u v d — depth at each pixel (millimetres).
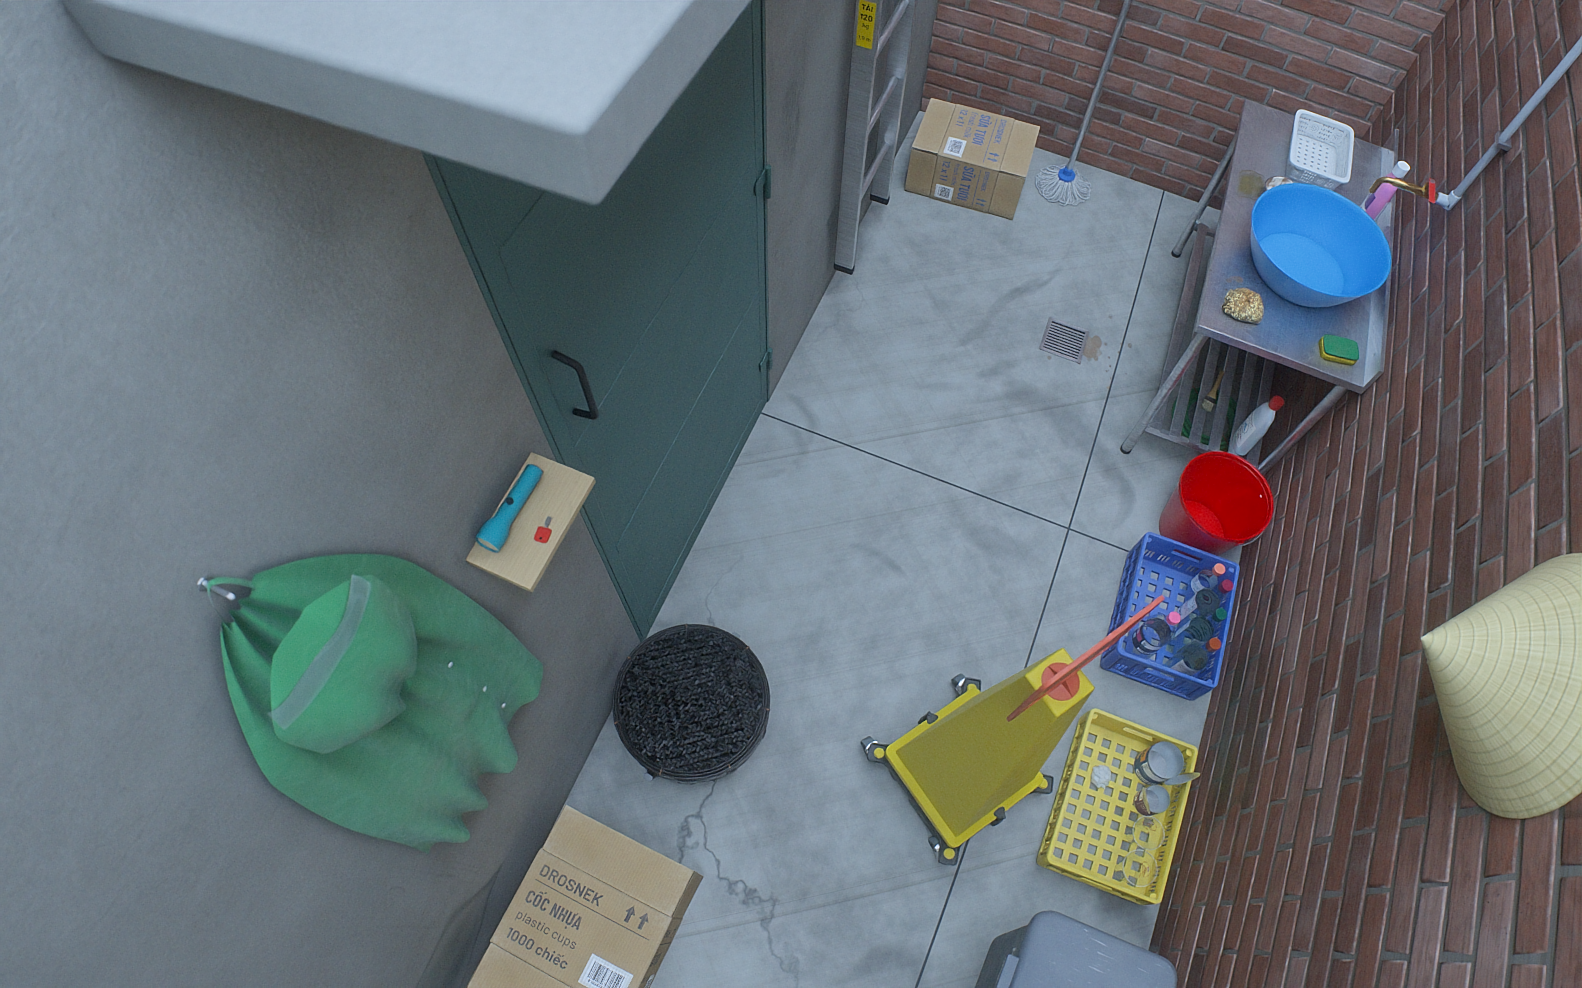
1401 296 2219
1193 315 3232
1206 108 3134
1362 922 1423
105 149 607
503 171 509
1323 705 1875
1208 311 2339
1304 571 2249
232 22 498
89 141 593
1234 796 2146
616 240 1511
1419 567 1688
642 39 488
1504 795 1167
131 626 789
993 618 2691
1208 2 2806
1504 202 1817
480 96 466
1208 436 2956
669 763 2198
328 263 882
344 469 1029
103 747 798
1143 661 2460
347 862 1350
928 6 3117
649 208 1587
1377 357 2209
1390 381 2129
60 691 730
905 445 2956
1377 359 2205
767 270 2435
